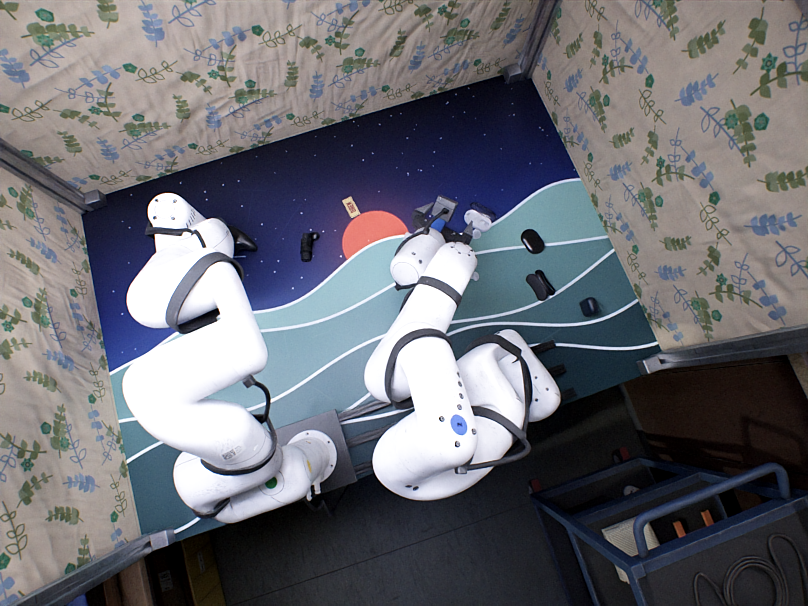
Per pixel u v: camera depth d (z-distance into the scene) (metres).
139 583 1.114
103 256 1.124
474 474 0.573
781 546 0.903
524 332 1.077
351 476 0.978
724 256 0.790
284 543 1.683
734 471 1.246
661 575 0.892
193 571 1.494
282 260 1.121
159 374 0.491
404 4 0.910
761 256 0.715
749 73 0.632
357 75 1.064
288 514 1.707
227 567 1.664
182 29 0.798
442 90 1.227
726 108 0.689
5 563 0.642
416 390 0.501
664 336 1.038
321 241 1.132
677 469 1.367
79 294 1.039
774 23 0.574
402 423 0.533
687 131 0.780
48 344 0.886
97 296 1.100
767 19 0.581
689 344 0.960
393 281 1.107
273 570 1.662
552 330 1.078
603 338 1.074
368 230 1.138
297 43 0.916
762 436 1.105
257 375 1.055
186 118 1.010
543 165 1.180
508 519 1.702
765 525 0.912
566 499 1.568
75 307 1.009
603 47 0.917
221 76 0.931
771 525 0.912
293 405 1.039
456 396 0.513
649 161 0.899
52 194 1.039
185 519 0.982
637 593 0.894
